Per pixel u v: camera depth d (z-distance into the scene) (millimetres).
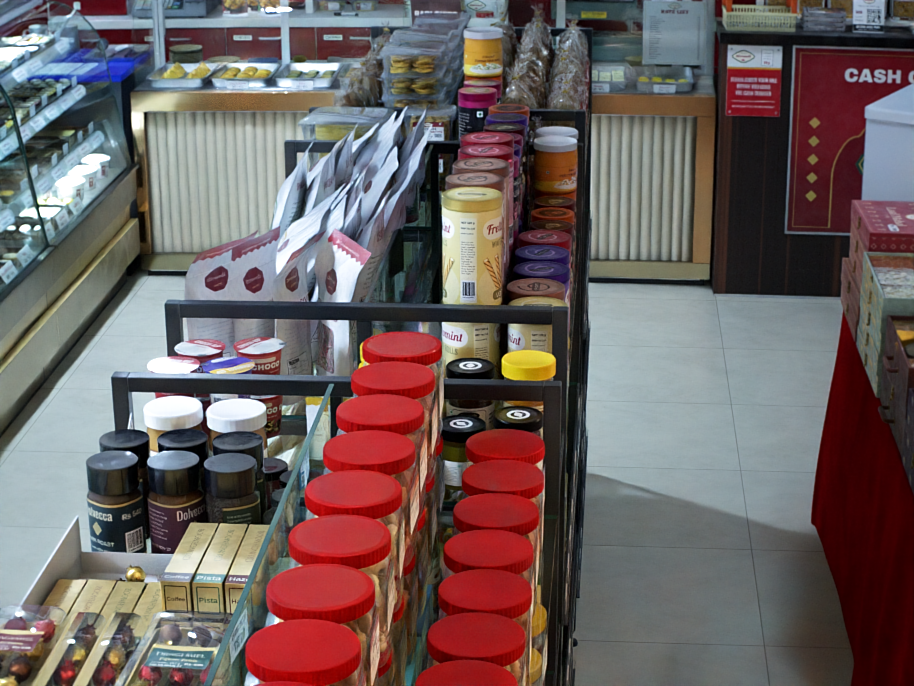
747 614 5128
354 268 3105
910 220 4992
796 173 7505
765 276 7693
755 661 4882
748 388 6749
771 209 7580
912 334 4435
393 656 2210
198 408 2879
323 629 1851
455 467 2836
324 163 3590
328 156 3795
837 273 7655
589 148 5635
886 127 5283
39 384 6845
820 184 7512
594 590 5280
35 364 6561
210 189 7954
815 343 7197
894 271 4744
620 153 7719
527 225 4066
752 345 7181
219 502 2577
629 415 6516
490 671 2057
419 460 2441
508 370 2897
